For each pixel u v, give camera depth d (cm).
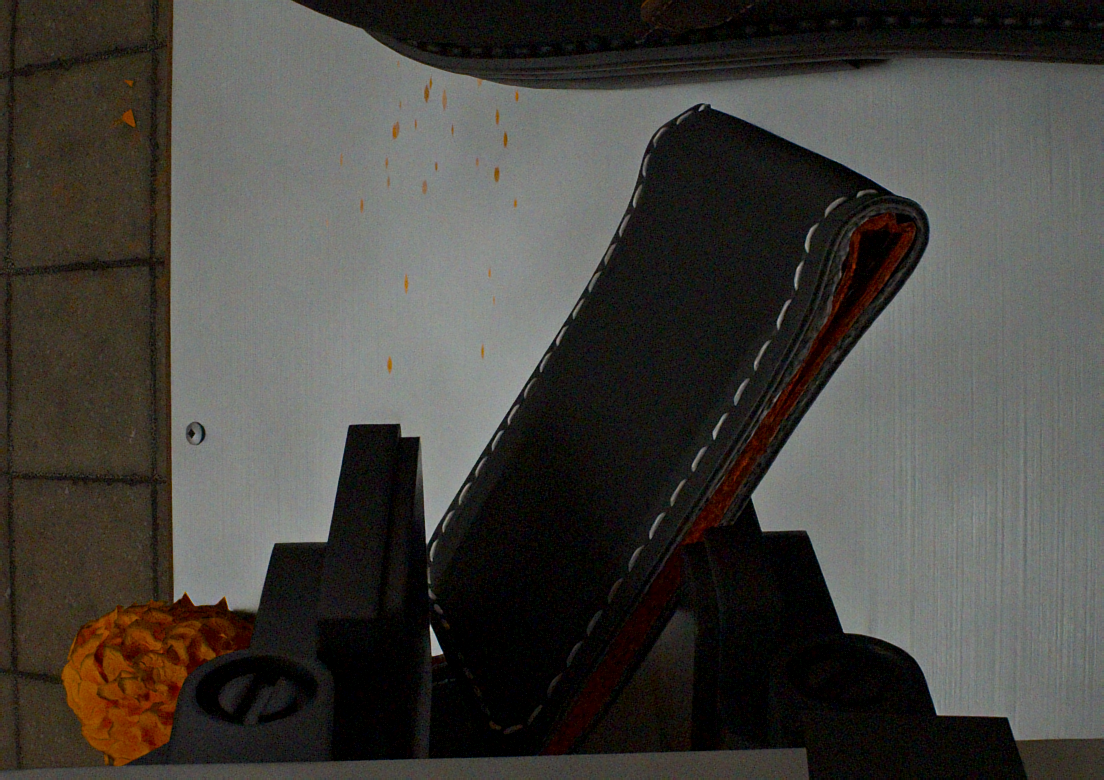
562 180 31.9
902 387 28.5
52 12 155.4
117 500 151.3
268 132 35.7
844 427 29.1
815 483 29.4
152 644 32.4
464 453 33.2
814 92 29.2
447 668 28.8
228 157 36.3
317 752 11.7
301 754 11.7
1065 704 27.1
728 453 14.0
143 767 9.1
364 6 26.6
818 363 13.9
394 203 34.0
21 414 158.0
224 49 36.3
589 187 31.6
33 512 157.4
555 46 28.7
